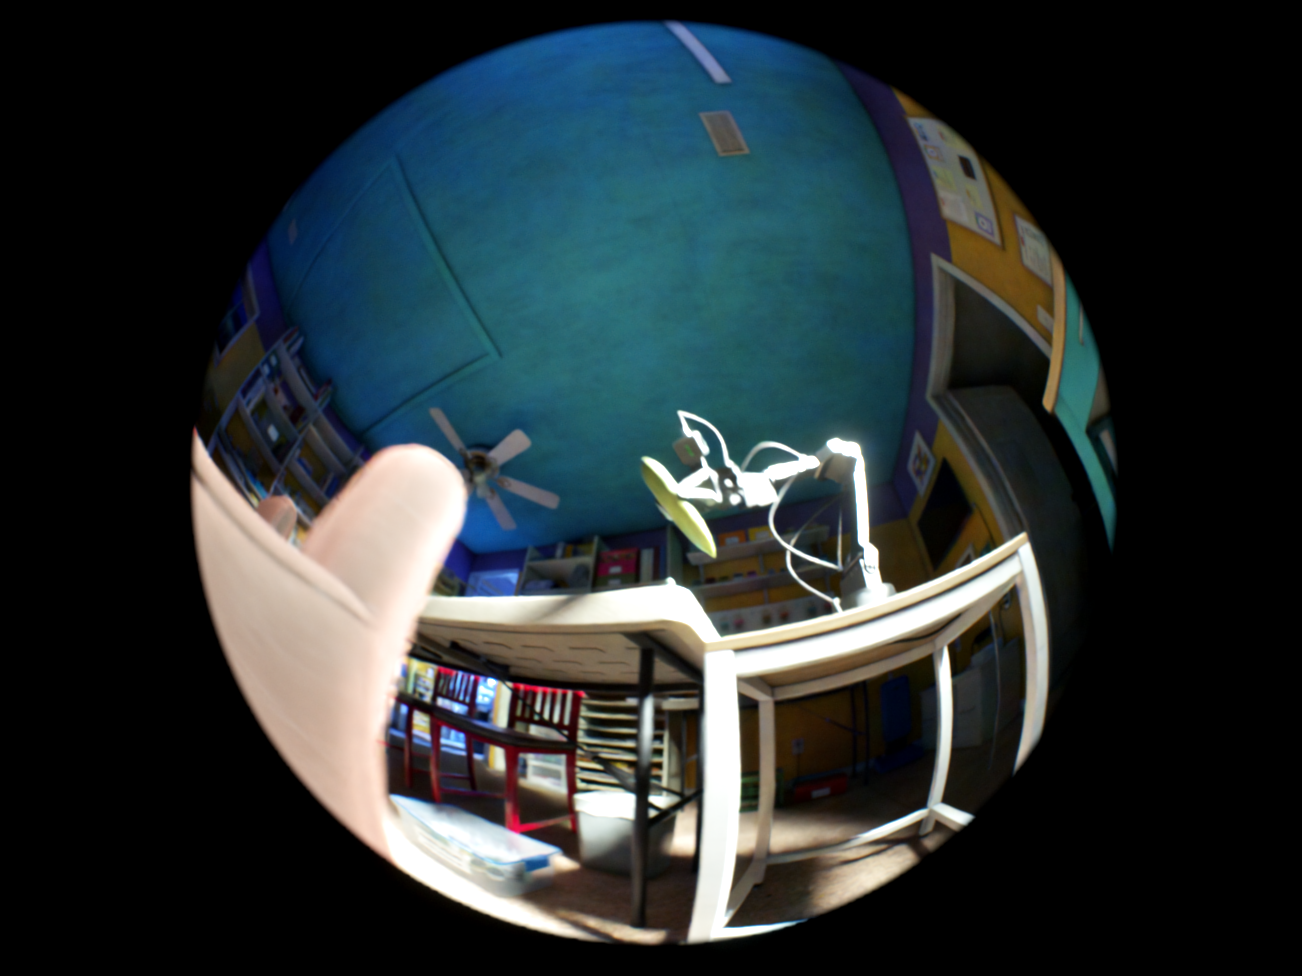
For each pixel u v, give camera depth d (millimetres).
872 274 1351
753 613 2342
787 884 201
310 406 1614
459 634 710
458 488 269
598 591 2556
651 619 415
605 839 485
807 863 296
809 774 1413
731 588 2443
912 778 644
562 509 2992
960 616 408
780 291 1539
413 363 1841
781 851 450
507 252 1379
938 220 722
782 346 1790
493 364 1908
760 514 2898
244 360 662
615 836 491
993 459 1139
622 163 1044
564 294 1598
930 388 1574
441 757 1403
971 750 465
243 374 699
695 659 701
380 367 1820
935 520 1726
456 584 3230
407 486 207
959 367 1647
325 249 895
